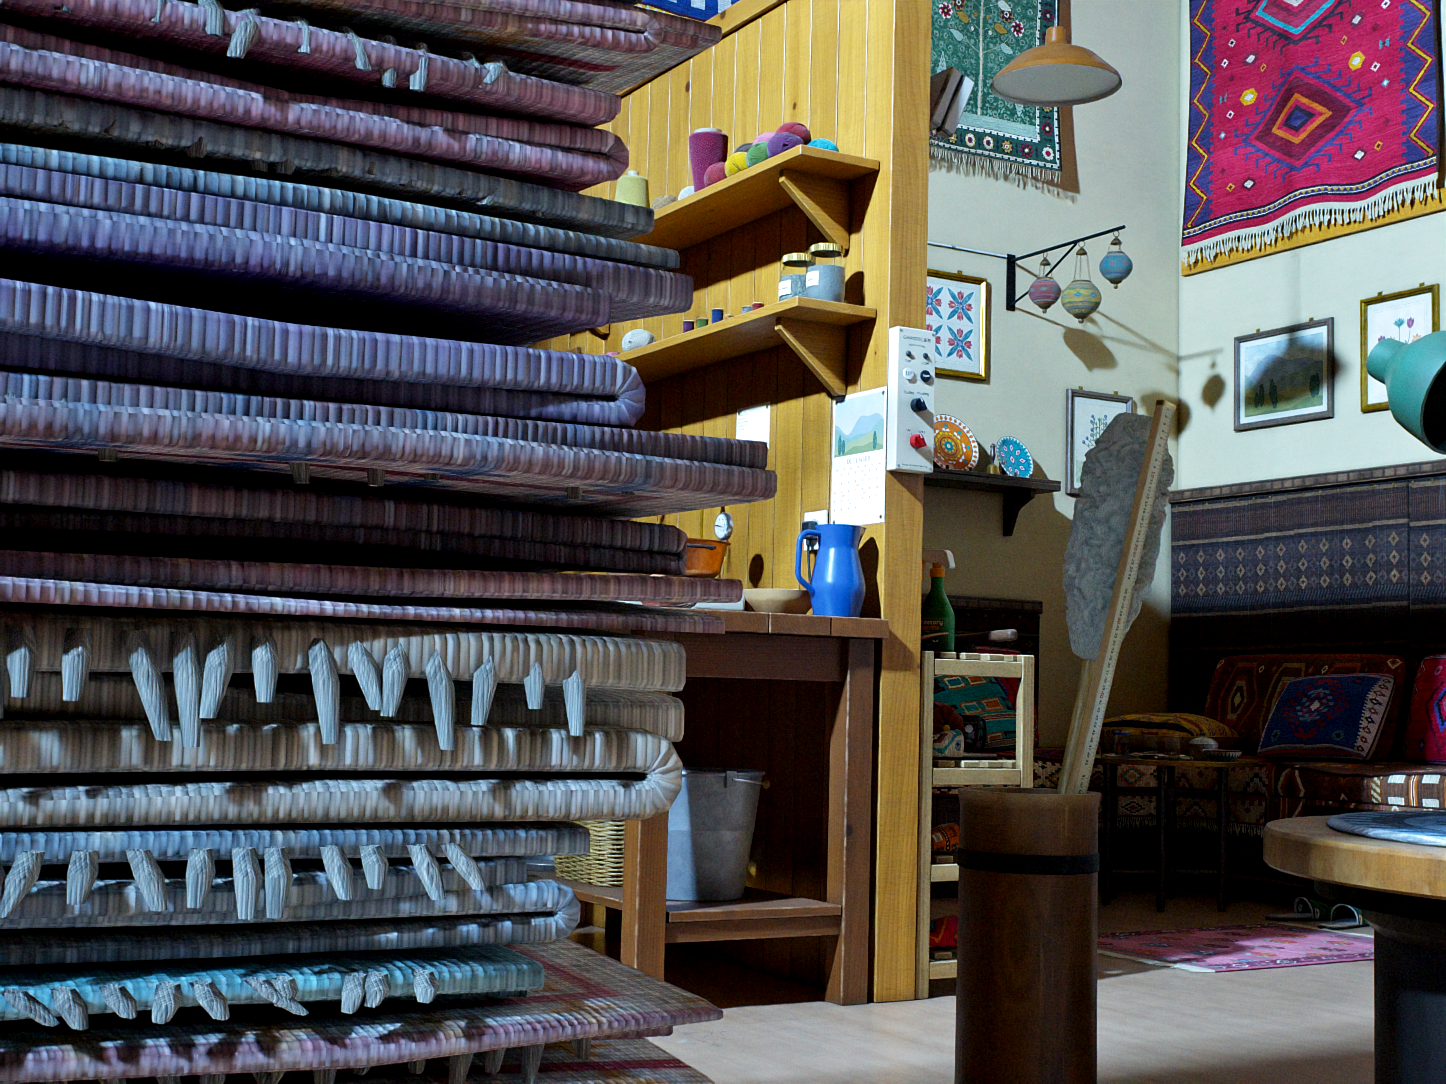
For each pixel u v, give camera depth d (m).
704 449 0.566
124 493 0.512
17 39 0.486
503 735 0.554
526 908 0.556
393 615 0.526
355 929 0.538
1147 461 2.422
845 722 3.733
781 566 4.144
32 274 0.545
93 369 0.491
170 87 0.503
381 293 0.535
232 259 0.511
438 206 0.578
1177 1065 3.159
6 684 0.497
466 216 0.553
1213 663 6.993
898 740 3.790
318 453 0.494
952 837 3.927
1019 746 3.964
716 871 3.692
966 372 6.764
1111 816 5.899
